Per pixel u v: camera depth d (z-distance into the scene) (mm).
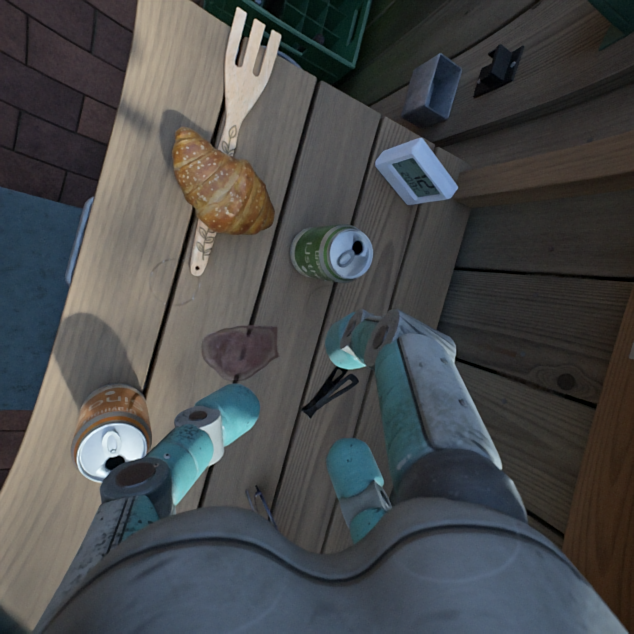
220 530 61
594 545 364
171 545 59
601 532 361
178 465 153
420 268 636
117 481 138
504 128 687
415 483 78
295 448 580
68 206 892
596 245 510
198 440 168
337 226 450
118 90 1162
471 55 762
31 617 469
